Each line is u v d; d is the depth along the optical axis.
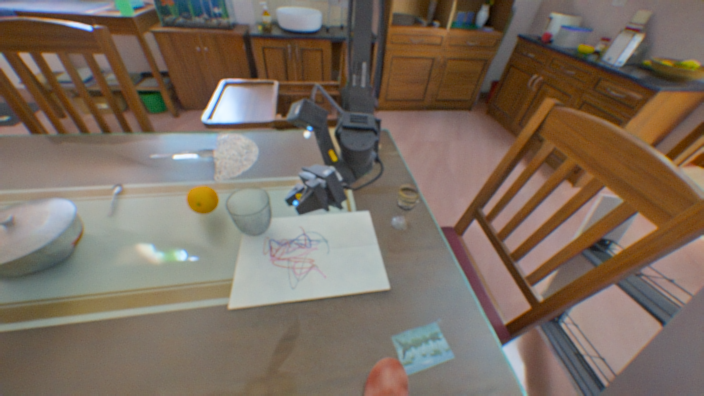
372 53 2.379
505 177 0.827
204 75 2.302
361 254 0.540
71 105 1.002
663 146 1.826
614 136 0.526
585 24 2.273
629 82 1.625
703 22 1.607
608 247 0.985
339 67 2.779
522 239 1.612
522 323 0.713
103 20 1.854
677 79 1.565
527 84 2.377
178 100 2.684
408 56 2.430
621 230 0.952
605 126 0.542
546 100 0.676
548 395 1.021
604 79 1.765
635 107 1.602
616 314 1.291
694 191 0.418
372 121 0.417
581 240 0.586
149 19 2.079
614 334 1.217
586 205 1.900
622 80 1.660
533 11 2.718
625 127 1.665
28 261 0.421
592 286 0.551
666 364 0.650
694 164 2.453
